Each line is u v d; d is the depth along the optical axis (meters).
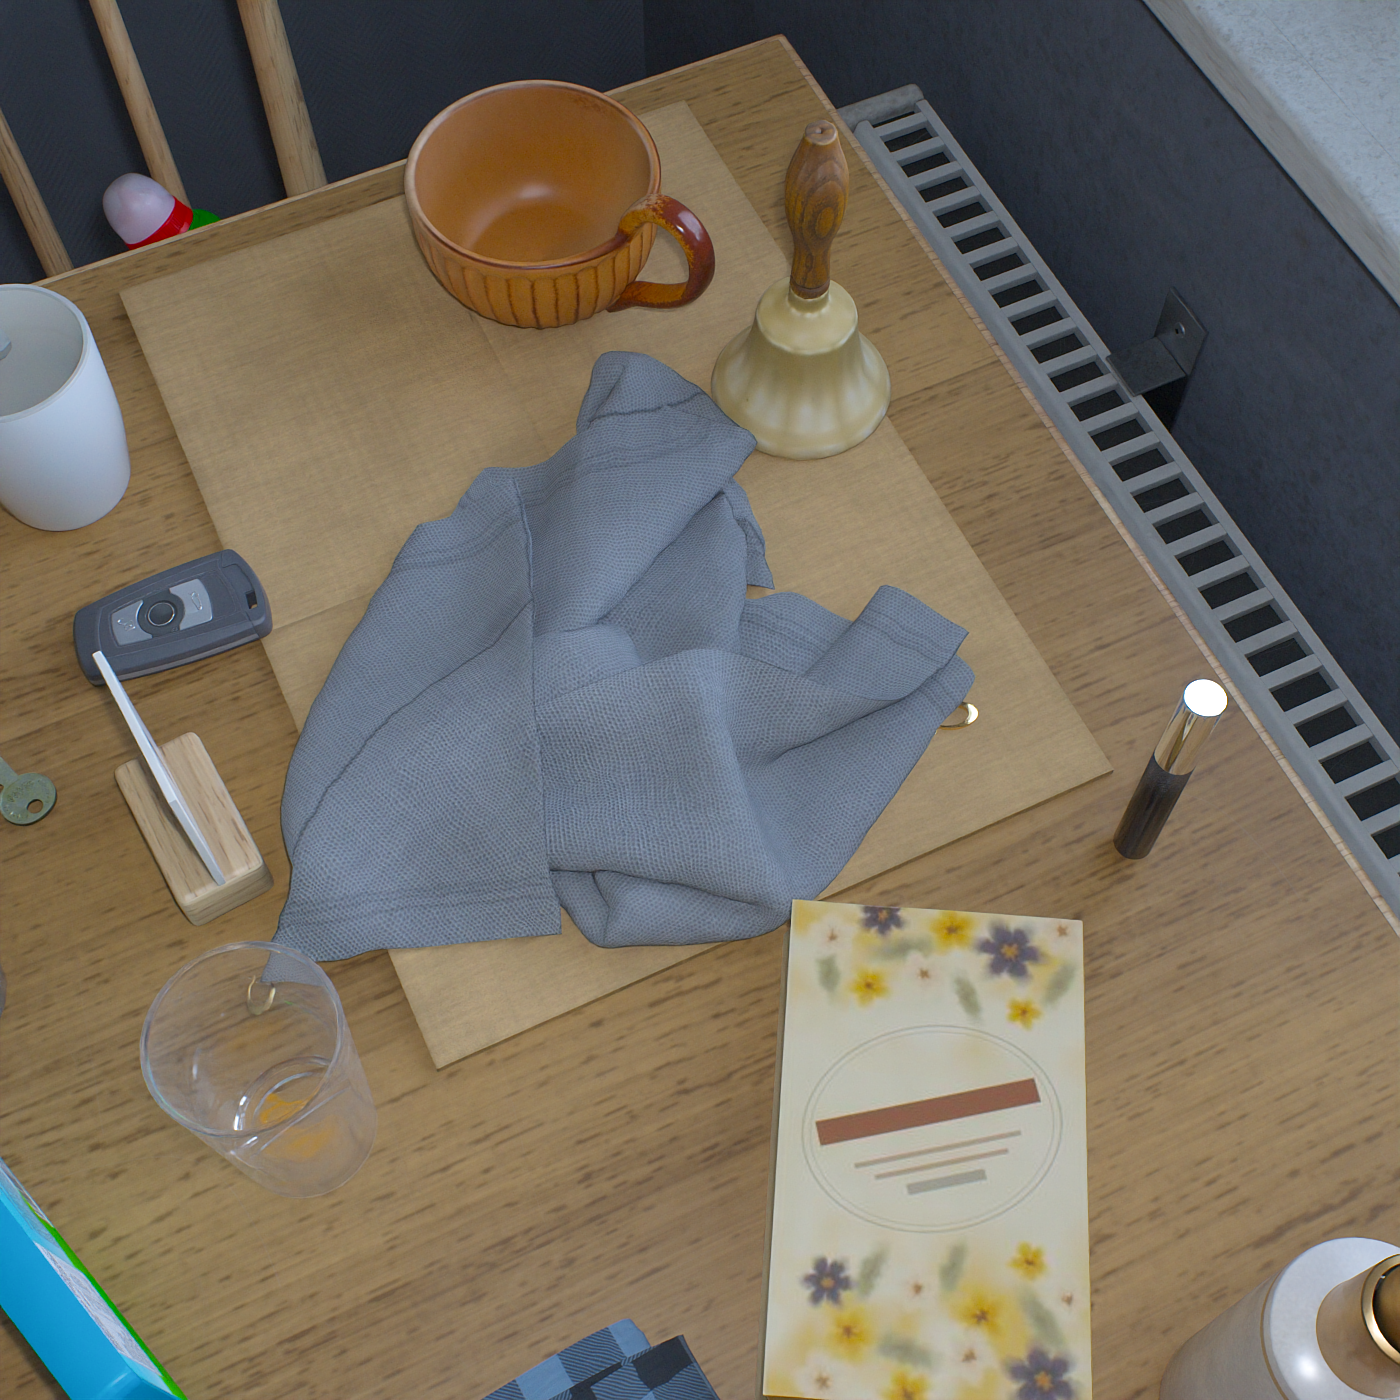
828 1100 0.644
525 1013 0.697
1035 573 0.797
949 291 0.873
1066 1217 0.626
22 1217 0.607
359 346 0.852
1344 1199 0.668
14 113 1.447
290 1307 0.650
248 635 0.770
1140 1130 0.680
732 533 0.777
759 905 0.699
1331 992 0.706
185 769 0.723
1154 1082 0.689
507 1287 0.653
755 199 0.902
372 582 0.790
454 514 0.791
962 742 0.753
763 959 0.712
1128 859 0.732
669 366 0.846
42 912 0.722
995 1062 0.651
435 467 0.819
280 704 0.766
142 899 0.725
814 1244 0.621
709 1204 0.667
